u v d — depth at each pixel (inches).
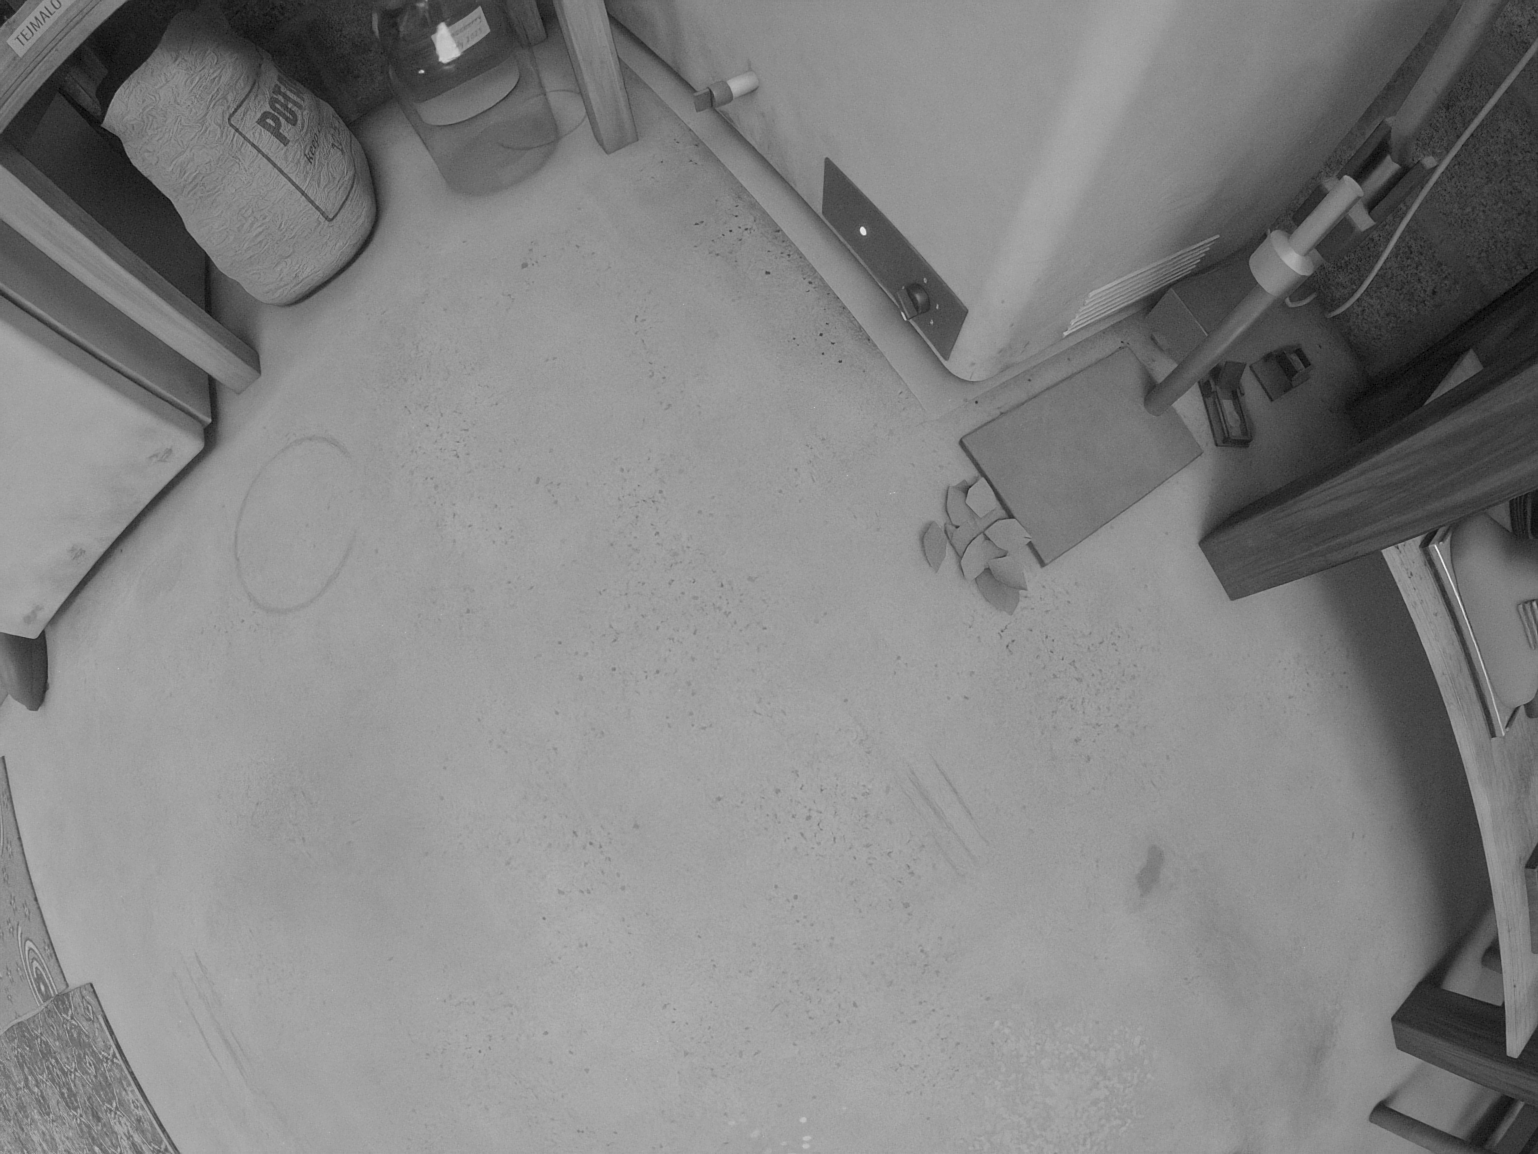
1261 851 19.18
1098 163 11.32
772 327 23.91
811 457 22.74
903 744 20.64
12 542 15.82
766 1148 17.60
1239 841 19.34
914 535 22.07
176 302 18.27
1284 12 7.31
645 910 19.68
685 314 24.15
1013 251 14.99
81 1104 15.34
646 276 24.62
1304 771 19.72
